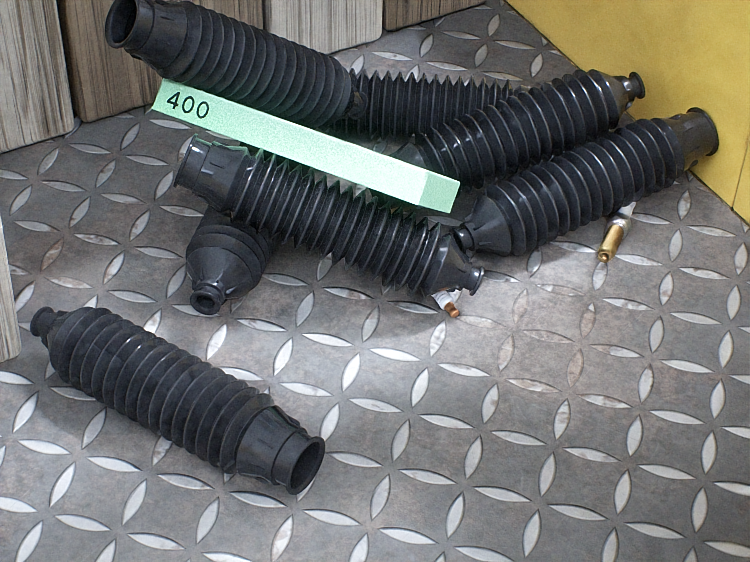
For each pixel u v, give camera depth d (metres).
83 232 0.948
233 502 0.796
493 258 0.938
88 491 0.799
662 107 1.008
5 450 0.818
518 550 0.777
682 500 0.803
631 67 1.025
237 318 0.895
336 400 0.850
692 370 0.872
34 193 0.974
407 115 0.987
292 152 0.867
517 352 0.880
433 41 1.107
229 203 0.863
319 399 0.850
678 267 0.935
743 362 0.877
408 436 0.831
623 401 0.853
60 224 0.953
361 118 0.993
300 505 0.795
